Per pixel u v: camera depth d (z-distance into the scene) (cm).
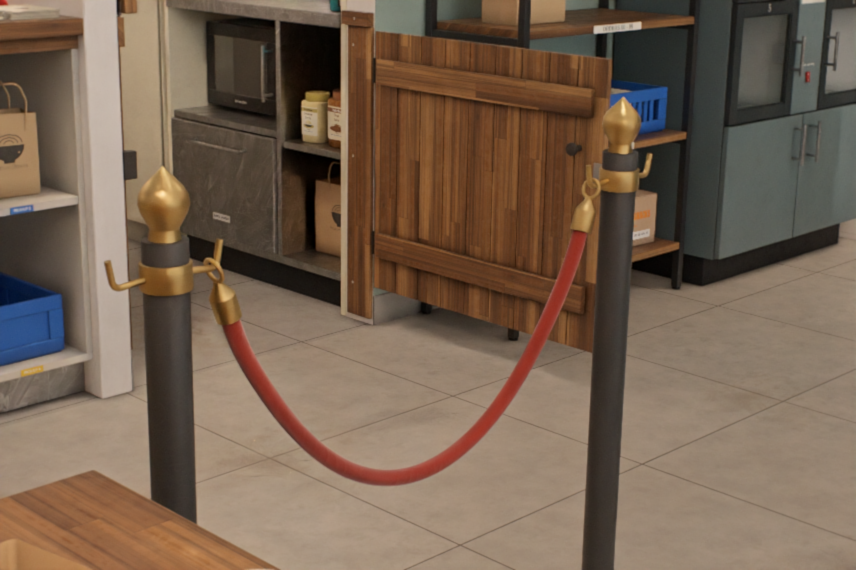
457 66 376.8
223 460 321.8
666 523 293.8
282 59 432.1
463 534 287.3
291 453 326.3
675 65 458.0
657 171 470.7
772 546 284.4
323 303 441.9
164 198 147.5
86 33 333.4
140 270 150.6
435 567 273.3
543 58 355.4
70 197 343.5
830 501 305.7
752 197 466.8
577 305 360.1
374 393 365.3
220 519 292.2
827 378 382.2
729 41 442.6
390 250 406.4
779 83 473.5
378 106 401.4
